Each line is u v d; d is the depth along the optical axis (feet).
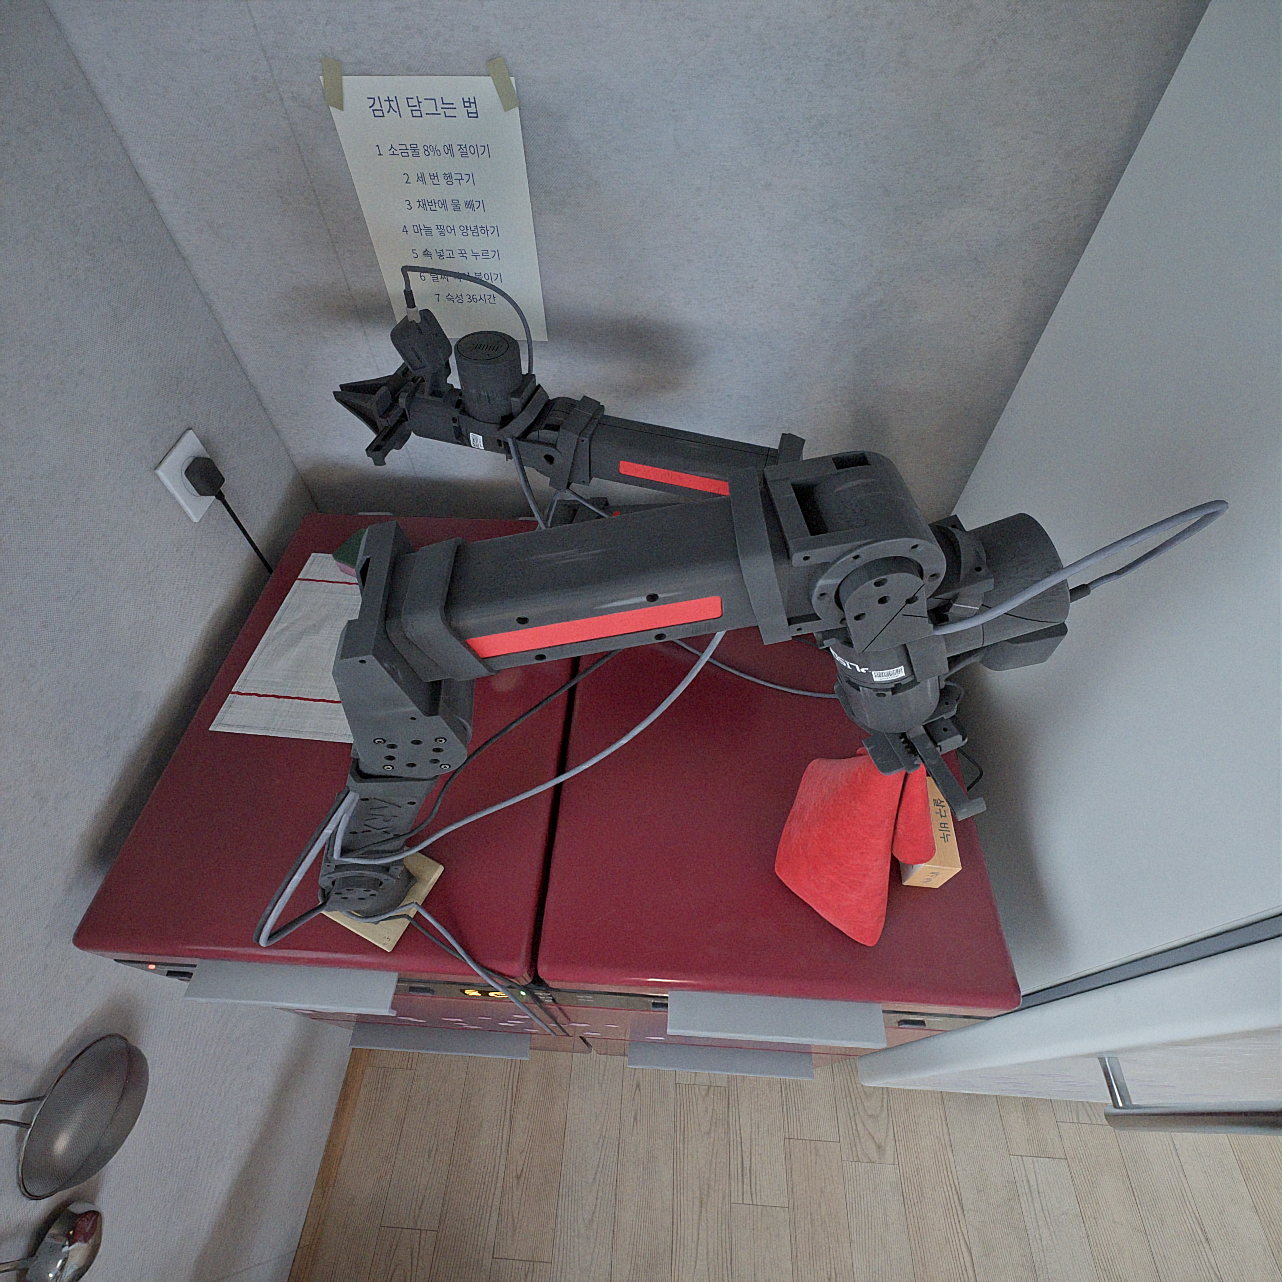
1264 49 1.576
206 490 2.674
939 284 2.523
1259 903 1.496
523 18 1.979
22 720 2.036
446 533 3.131
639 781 2.335
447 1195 4.084
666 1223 3.994
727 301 2.624
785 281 2.549
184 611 2.700
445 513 3.662
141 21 2.037
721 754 2.397
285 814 2.272
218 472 2.714
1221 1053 1.913
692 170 2.269
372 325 2.795
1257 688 1.524
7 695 1.986
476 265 2.567
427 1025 3.391
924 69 2.018
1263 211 1.560
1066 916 2.195
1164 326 1.863
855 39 1.972
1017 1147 4.200
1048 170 2.208
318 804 2.293
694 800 2.289
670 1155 4.193
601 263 2.535
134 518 2.429
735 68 2.043
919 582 0.909
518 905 2.078
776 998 1.971
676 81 2.077
